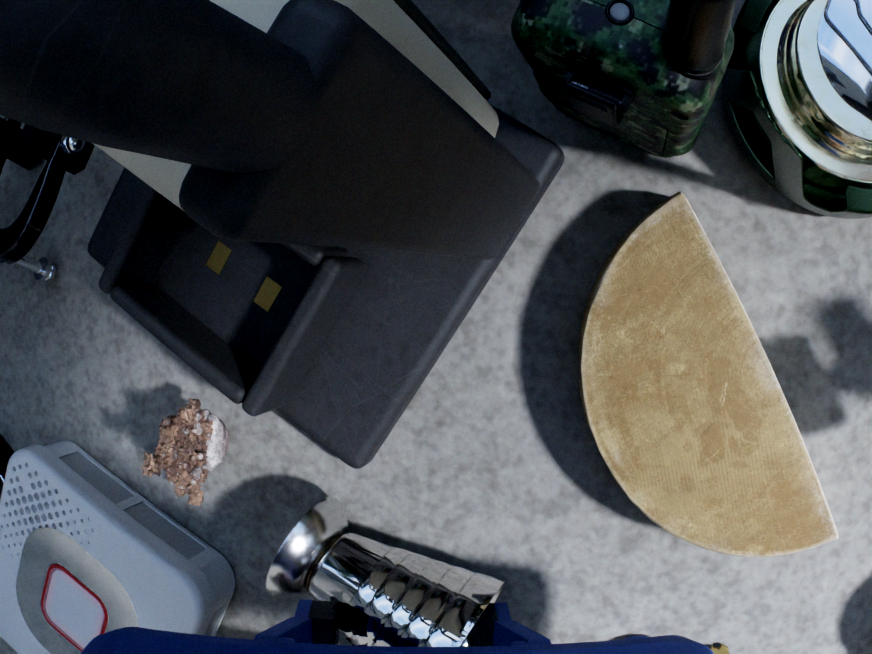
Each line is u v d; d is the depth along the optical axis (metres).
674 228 0.236
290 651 0.206
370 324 0.282
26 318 0.357
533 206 0.266
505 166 0.193
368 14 0.112
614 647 0.209
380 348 0.281
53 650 0.326
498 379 0.285
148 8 0.054
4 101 0.051
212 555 0.322
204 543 0.328
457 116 0.138
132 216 0.276
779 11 0.208
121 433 0.341
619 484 0.248
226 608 0.328
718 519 0.236
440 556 0.297
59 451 0.335
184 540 0.324
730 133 0.252
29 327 0.356
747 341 0.229
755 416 0.229
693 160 0.257
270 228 0.099
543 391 0.280
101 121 0.057
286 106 0.079
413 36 0.133
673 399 0.239
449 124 0.135
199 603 0.294
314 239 0.116
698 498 0.238
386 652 0.209
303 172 0.097
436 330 0.274
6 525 0.327
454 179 0.160
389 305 0.279
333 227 0.118
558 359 0.278
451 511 0.295
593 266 0.271
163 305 0.293
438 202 0.160
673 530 0.242
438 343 0.276
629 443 0.245
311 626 0.246
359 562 0.266
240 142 0.076
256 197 0.091
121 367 0.338
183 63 0.060
